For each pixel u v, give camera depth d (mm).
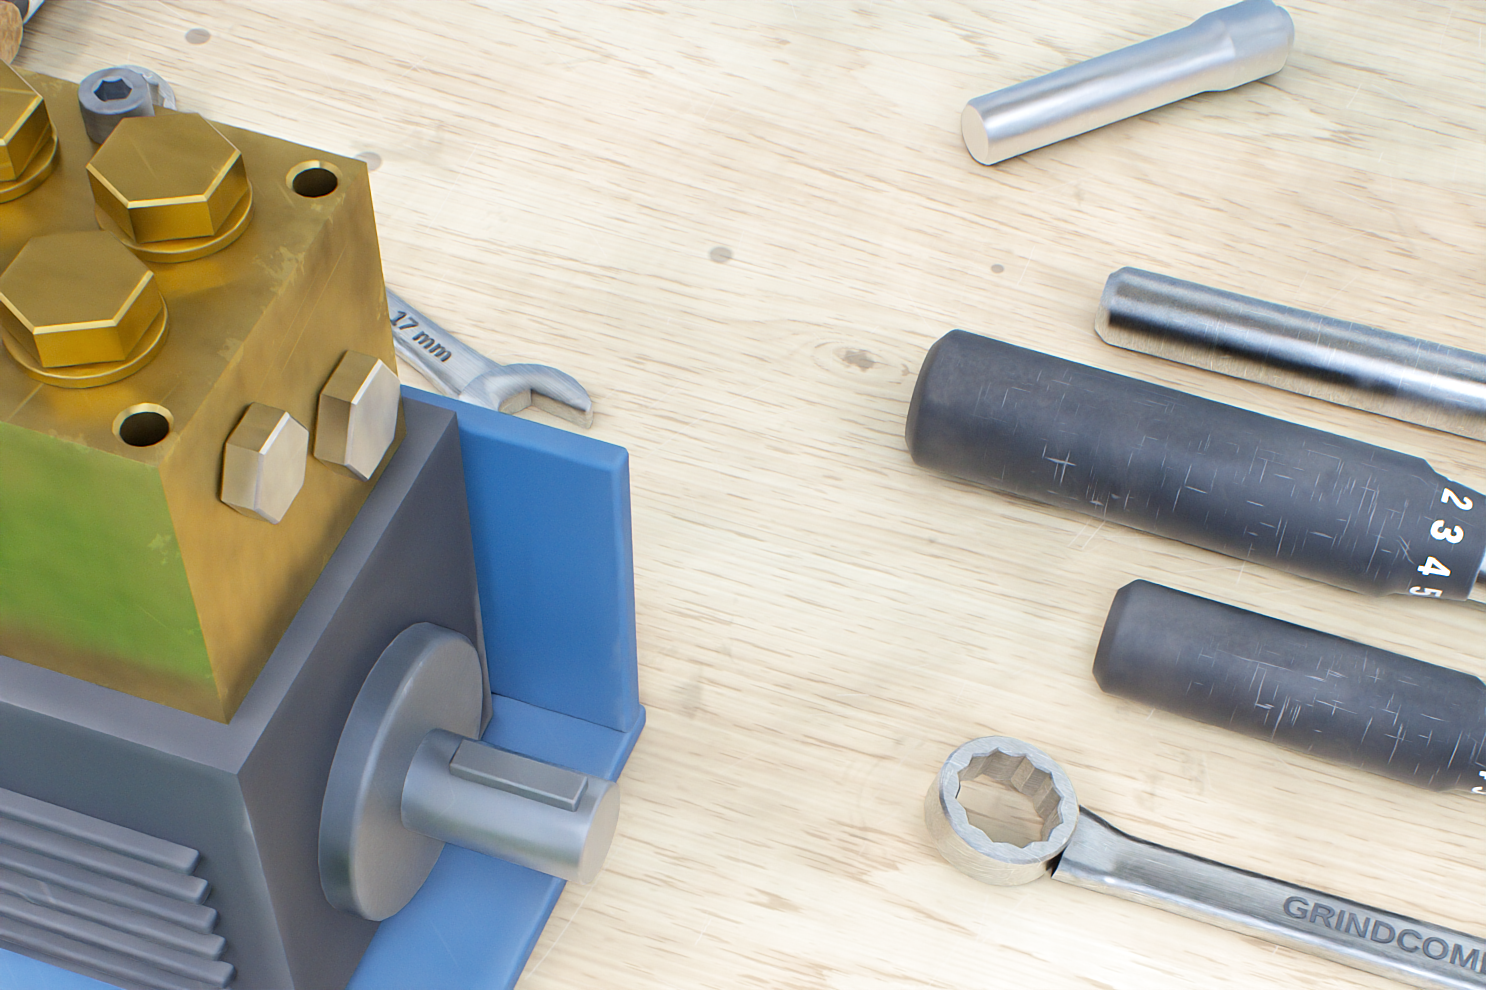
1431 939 607
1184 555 685
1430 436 712
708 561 681
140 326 439
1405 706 620
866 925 616
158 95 768
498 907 607
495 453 566
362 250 483
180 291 452
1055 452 664
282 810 510
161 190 449
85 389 438
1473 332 735
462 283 739
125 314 433
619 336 728
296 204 466
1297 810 638
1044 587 678
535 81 791
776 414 712
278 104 782
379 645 534
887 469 701
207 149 455
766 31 806
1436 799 641
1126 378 670
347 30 802
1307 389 710
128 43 796
